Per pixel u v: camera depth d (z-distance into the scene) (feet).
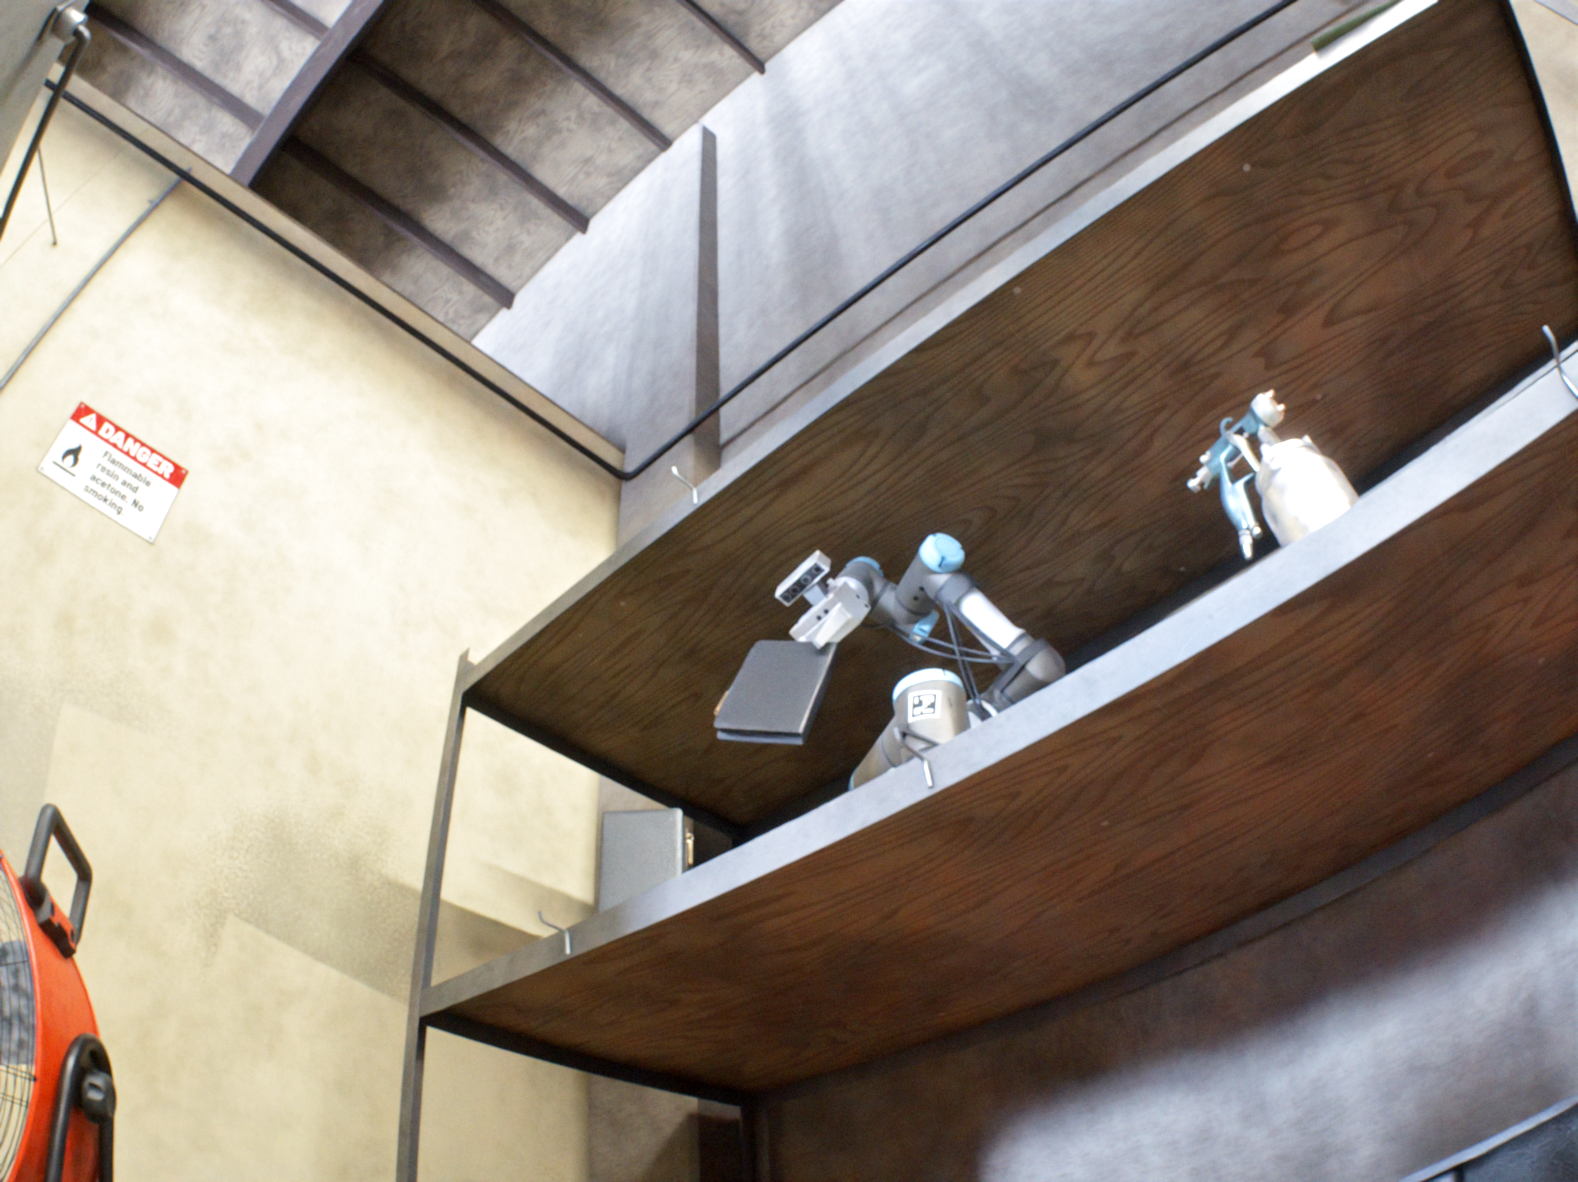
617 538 10.723
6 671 4.830
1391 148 3.520
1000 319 4.349
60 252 6.360
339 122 18.252
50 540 5.480
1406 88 3.264
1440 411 4.712
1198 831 3.670
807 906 3.892
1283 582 2.488
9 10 2.973
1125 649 2.794
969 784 3.254
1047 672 4.405
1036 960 4.563
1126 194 3.753
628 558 5.252
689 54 18.016
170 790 5.511
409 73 17.643
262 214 8.673
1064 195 8.775
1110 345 4.456
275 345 8.096
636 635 5.869
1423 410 4.712
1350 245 3.953
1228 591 2.614
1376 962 3.930
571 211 20.391
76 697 5.210
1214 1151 4.027
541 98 18.505
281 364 8.060
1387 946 3.927
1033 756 3.151
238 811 5.863
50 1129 2.061
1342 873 4.205
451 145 19.100
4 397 5.498
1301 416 4.772
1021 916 4.125
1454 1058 3.355
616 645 5.928
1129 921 4.305
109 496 6.037
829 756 6.909
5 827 4.396
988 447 4.920
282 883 5.865
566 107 18.727
